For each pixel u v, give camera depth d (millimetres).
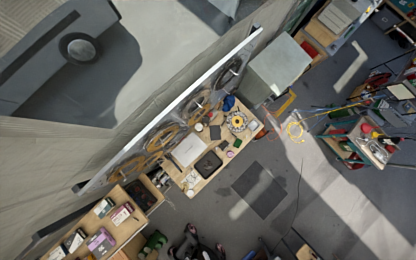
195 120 851
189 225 1907
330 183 2042
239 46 502
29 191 348
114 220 633
